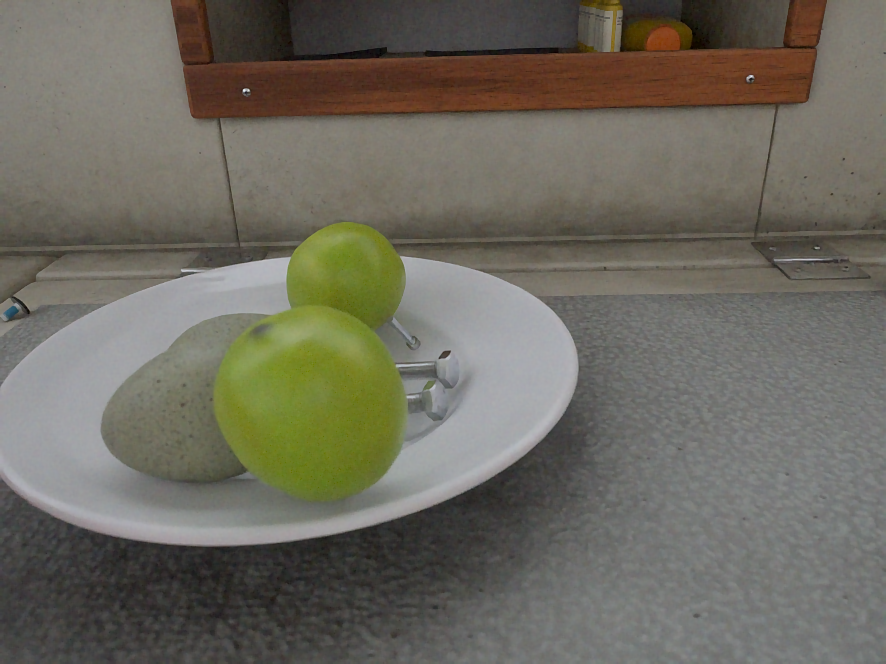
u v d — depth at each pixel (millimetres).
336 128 604
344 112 587
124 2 565
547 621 263
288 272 409
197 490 288
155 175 625
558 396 322
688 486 329
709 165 611
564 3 840
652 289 539
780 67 565
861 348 444
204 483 295
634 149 607
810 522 306
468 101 581
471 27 854
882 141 599
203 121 604
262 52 737
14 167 625
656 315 495
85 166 623
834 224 631
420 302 453
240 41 665
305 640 258
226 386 234
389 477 290
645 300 519
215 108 588
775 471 337
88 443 320
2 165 624
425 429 354
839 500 318
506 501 323
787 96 574
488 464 278
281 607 272
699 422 376
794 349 445
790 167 610
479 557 293
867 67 574
